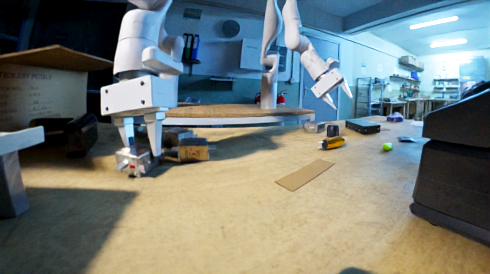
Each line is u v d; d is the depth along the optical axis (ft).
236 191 0.517
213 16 6.611
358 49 12.252
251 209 0.430
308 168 0.784
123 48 0.444
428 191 0.332
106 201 0.204
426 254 0.212
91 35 3.258
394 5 7.730
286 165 0.812
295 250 0.282
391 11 7.913
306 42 2.014
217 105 2.585
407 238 0.285
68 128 0.259
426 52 17.697
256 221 0.376
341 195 0.549
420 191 0.353
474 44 11.813
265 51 2.720
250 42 7.230
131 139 0.486
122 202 0.237
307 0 9.134
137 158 0.401
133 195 0.288
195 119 1.656
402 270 0.189
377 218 0.397
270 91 2.805
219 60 6.851
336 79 1.720
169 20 5.422
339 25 11.159
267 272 0.205
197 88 6.269
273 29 2.449
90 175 0.247
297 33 1.890
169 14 5.394
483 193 0.203
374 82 13.028
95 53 3.461
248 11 7.467
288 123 8.825
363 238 0.318
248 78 7.646
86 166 0.270
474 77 12.116
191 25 6.036
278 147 1.087
